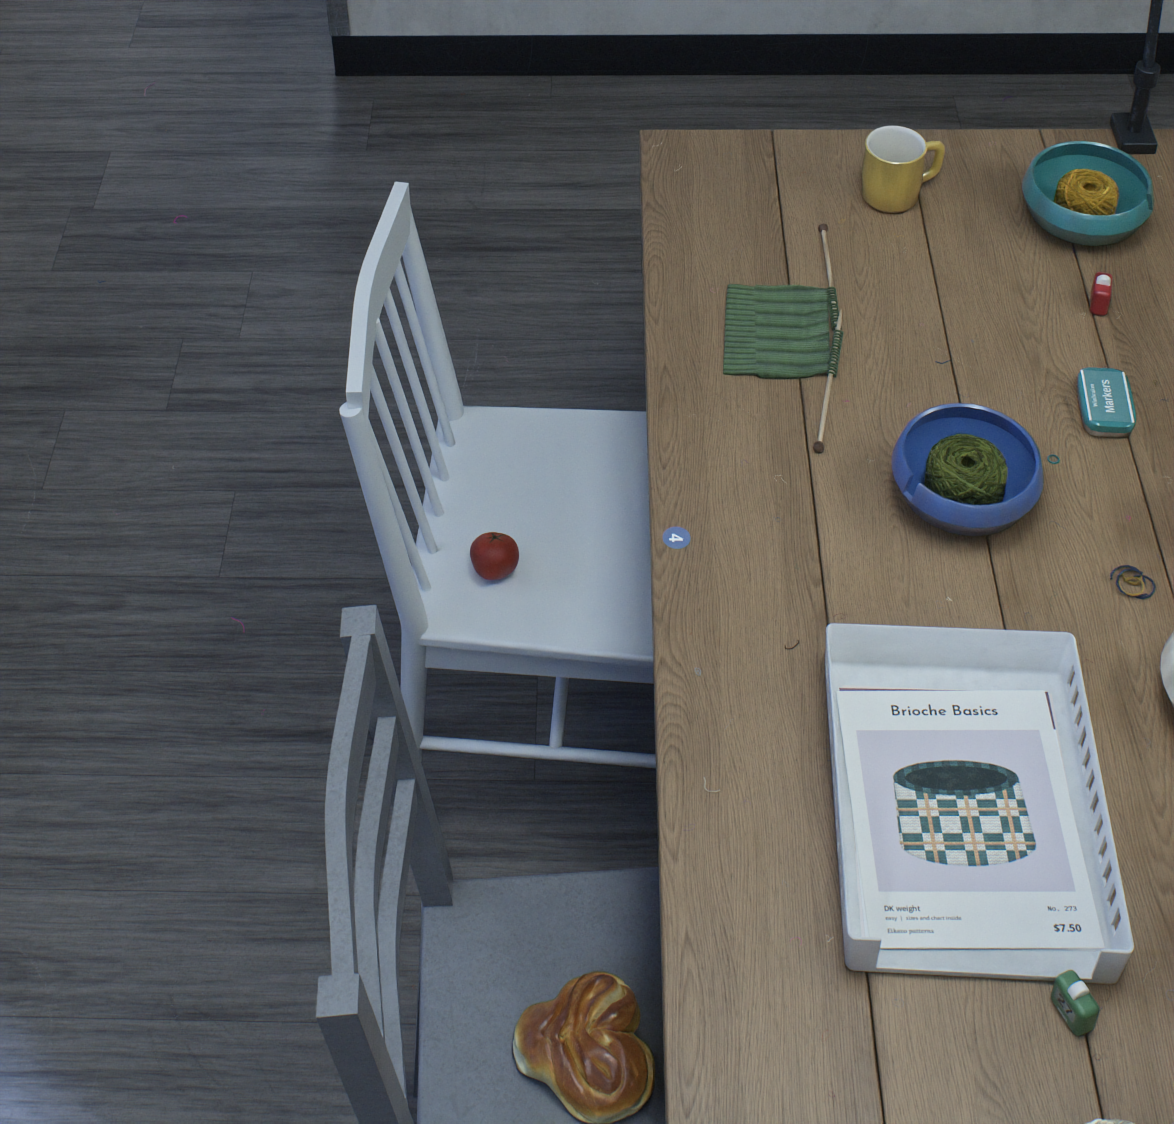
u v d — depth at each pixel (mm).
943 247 2530
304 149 3924
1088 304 2440
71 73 4151
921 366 2363
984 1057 1703
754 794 1912
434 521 2573
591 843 2697
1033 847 1850
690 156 2692
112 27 4281
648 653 2399
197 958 2583
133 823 2743
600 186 3806
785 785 1919
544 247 3671
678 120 3962
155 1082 2455
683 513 2194
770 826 1885
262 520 3169
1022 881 1823
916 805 1889
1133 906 1809
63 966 2579
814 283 2484
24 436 3330
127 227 3751
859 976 1764
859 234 2555
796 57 4045
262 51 4193
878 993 1751
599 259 3640
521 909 2139
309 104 4041
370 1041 1587
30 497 3222
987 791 1898
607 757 2568
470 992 2067
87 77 4138
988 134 2710
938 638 1990
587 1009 2003
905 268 2501
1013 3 3945
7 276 3651
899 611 2079
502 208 3763
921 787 1904
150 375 3436
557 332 3491
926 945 1777
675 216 2594
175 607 3036
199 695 2907
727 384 2349
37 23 4301
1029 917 1795
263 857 2695
